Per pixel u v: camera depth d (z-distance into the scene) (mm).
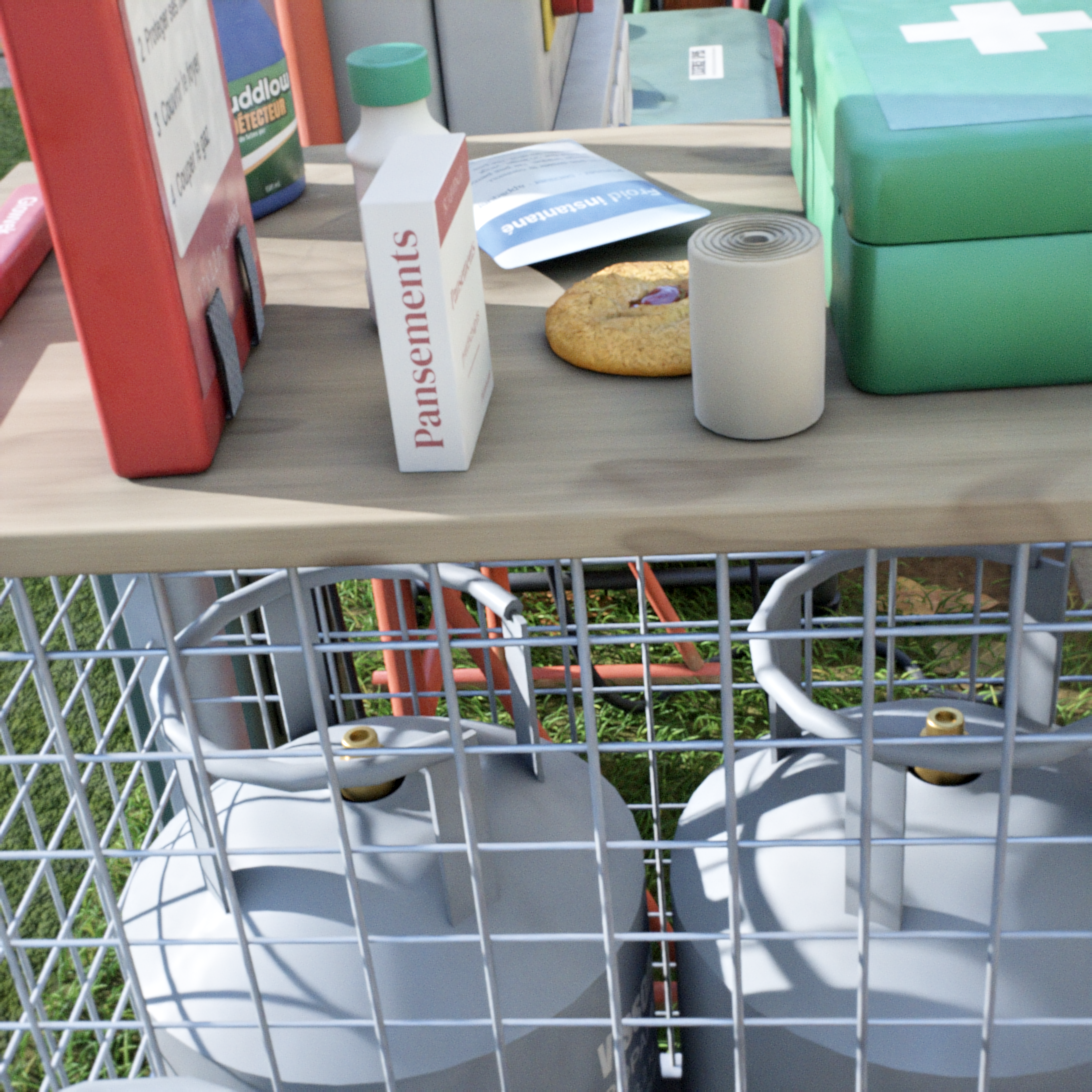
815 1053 850
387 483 614
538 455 623
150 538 602
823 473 593
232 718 1225
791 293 586
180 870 952
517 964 882
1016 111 603
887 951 849
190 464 627
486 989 871
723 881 921
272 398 685
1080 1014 830
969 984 835
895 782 802
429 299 582
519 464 618
